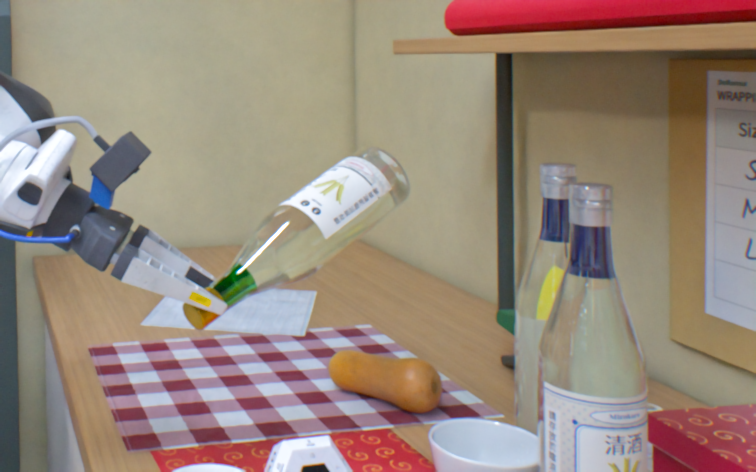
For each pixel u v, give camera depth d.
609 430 0.658
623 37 0.832
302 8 1.879
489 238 1.408
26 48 1.779
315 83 1.886
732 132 0.935
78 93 1.799
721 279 0.953
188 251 1.803
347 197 0.916
